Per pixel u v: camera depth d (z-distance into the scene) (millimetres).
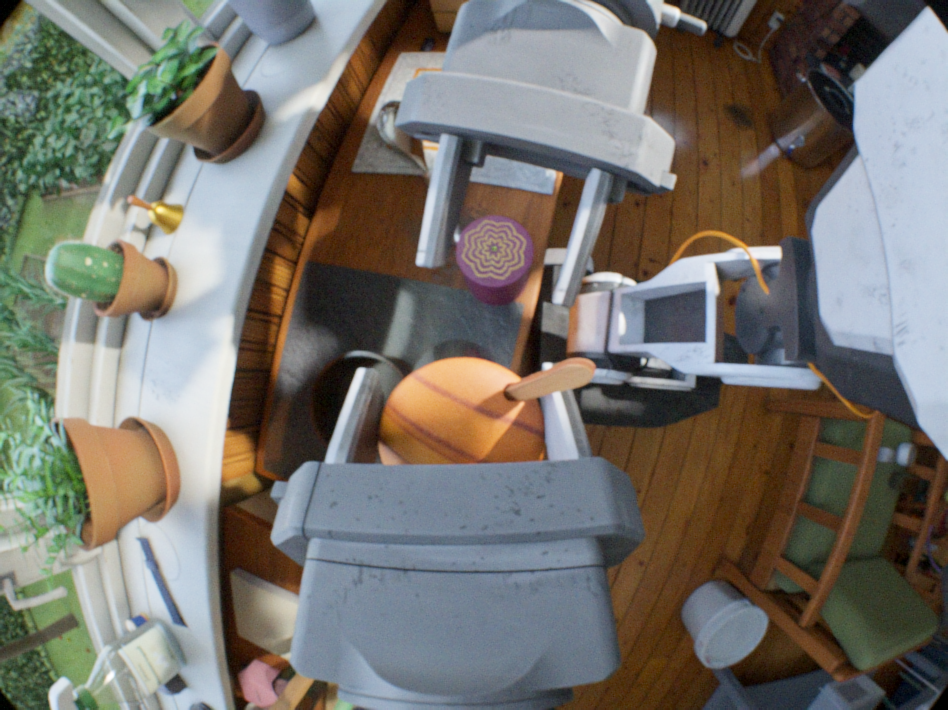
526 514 91
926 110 51
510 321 507
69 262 174
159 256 297
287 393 535
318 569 80
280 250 515
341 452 120
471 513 91
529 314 506
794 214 1144
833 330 182
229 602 473
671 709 1076
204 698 291
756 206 1168
